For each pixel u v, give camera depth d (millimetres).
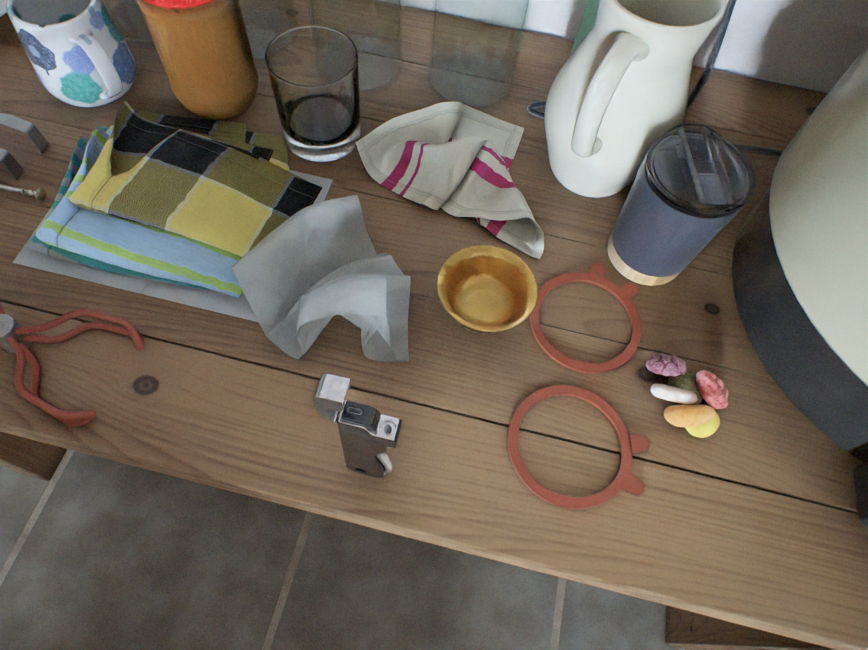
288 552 1160
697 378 482
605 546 435
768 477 467
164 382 474
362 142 575
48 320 494
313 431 463
